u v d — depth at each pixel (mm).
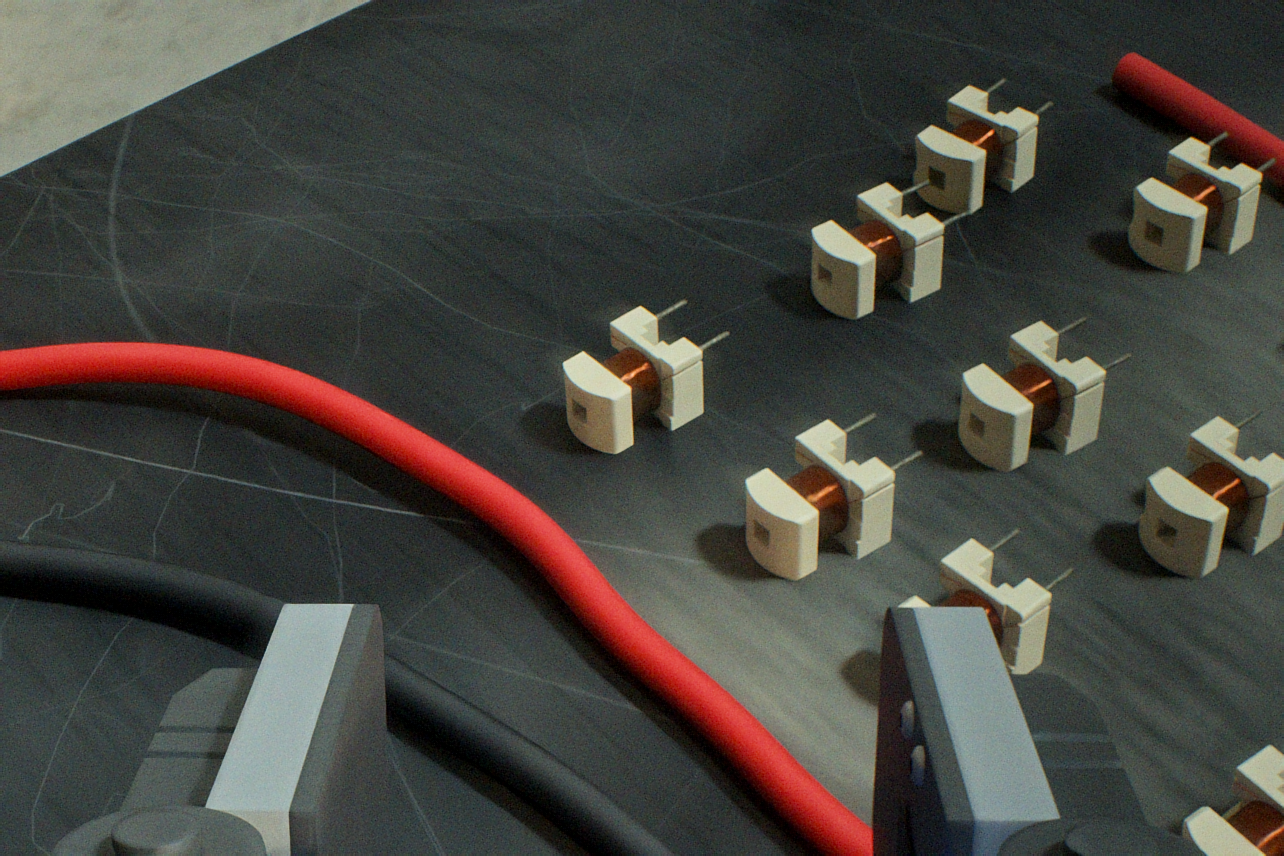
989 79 290
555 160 292
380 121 304
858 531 234
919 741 141
